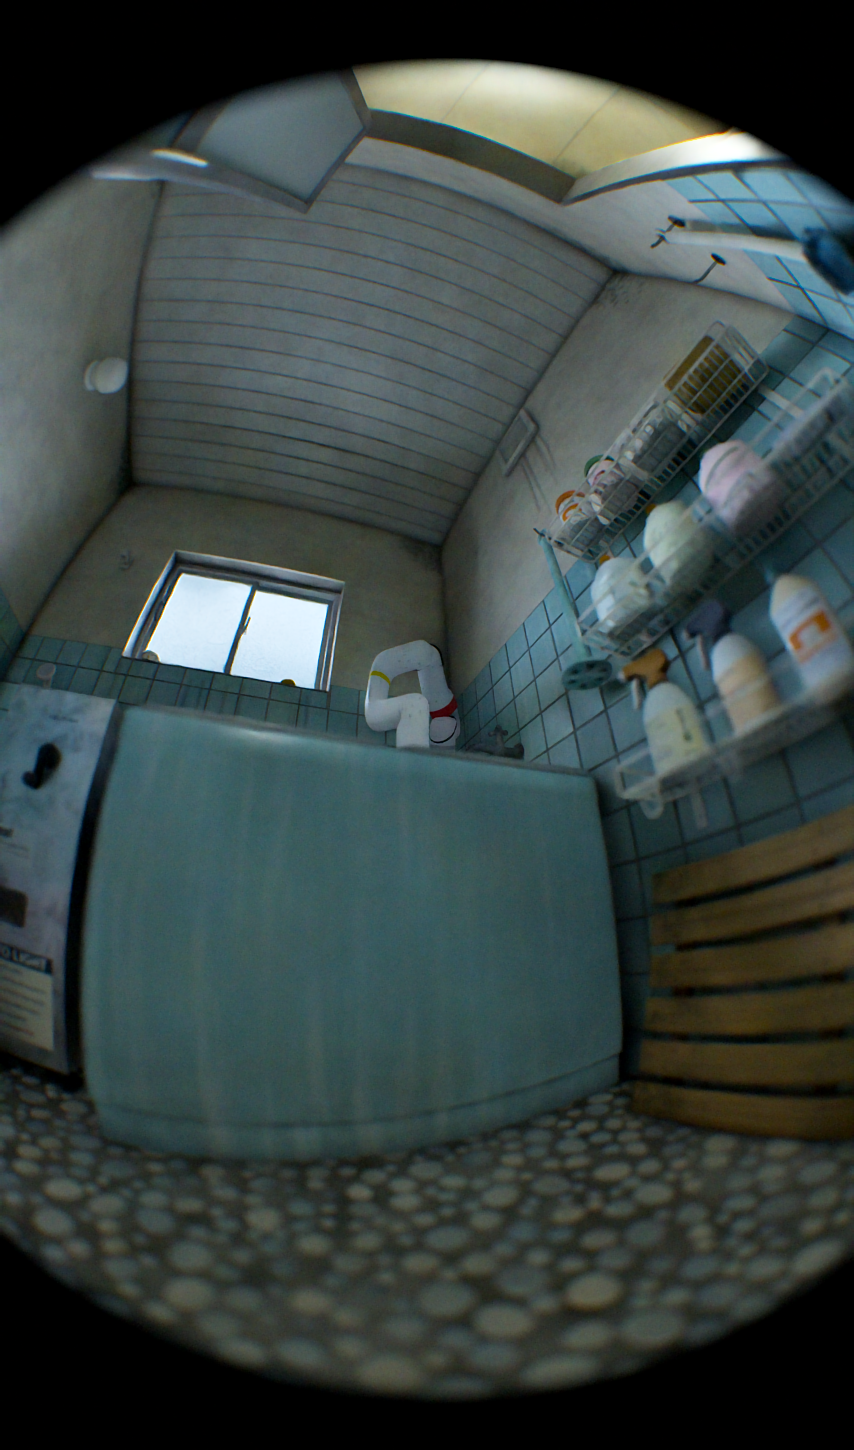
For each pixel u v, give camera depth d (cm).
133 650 124.0
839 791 35.7
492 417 145.0
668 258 42.8
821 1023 23.9
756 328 38.3
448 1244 16.7
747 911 41.3
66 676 101.0
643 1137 31.5
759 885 44.3
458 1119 41.0
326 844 52.9
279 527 170.8
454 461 165.8
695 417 59.5
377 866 54.4
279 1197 22.0
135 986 33.7
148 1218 11.2
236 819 49.1
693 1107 31.4
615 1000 58.5
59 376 57.4
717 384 45.7
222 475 157.3
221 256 63.1
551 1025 52.5
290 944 44.8
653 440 59.8
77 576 115.6
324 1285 9.8
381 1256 14.6
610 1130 35.8
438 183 47.9
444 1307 8.2
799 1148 15.3
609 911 66.7
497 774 69.5
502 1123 42.4
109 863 38.7
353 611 165.4
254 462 154.7
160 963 36.6
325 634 168.1
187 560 147.8
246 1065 34.9
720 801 53.9
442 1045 45.6
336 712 141.1
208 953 39.9
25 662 94.1
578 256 74.0
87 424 87.8
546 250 73.7
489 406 140.1
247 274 73.9
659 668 60.1
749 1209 10.7
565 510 84.2
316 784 56.1
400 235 69.6
